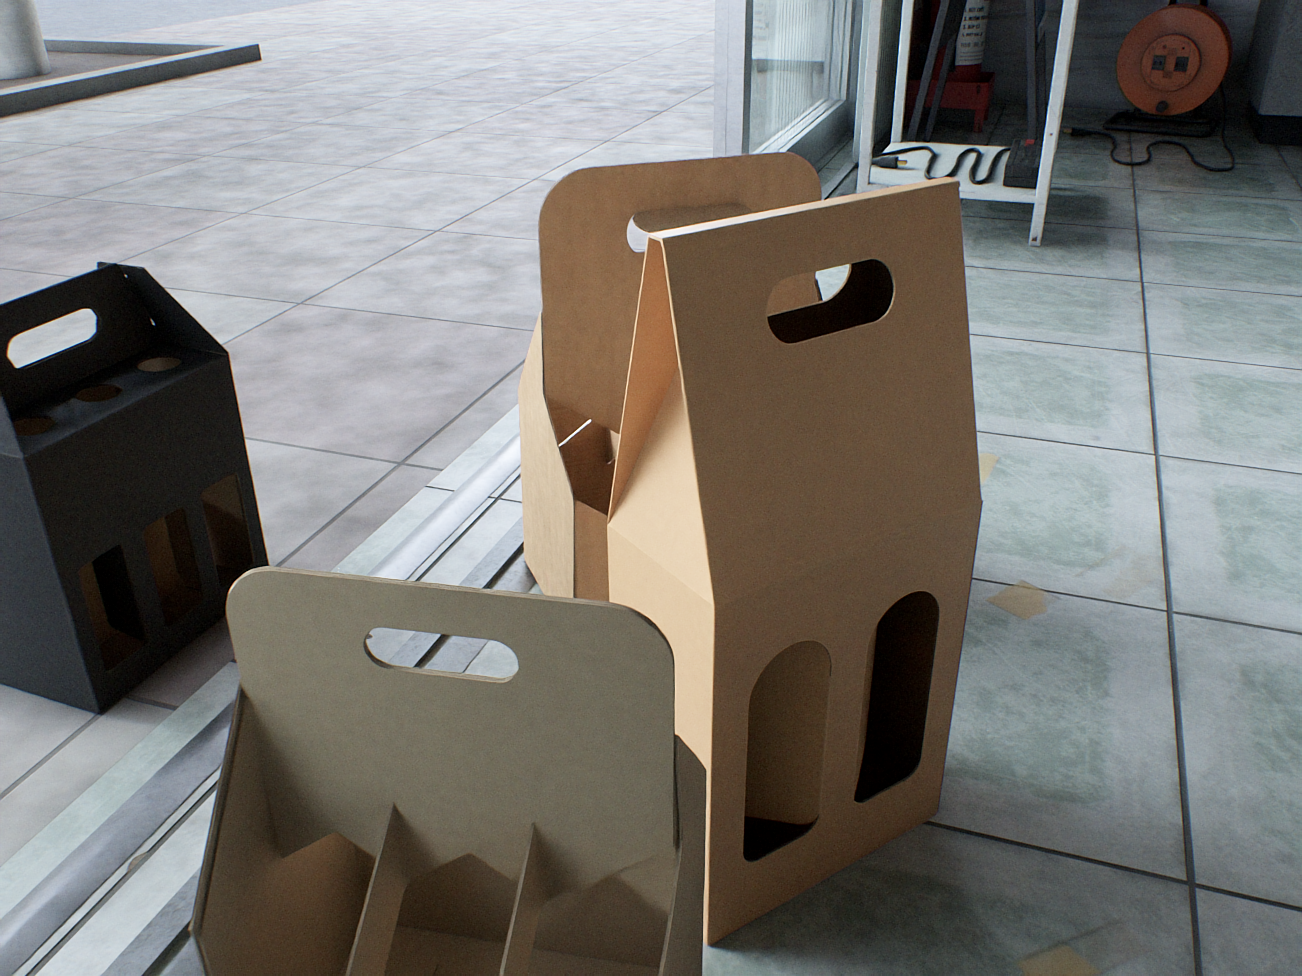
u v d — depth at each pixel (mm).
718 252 500
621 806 480
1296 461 1153
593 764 472
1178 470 1139
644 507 573
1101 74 2893
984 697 827
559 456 824
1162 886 670
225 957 495
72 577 779
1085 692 830
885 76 2479
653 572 571
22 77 3542
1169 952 628
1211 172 2283
